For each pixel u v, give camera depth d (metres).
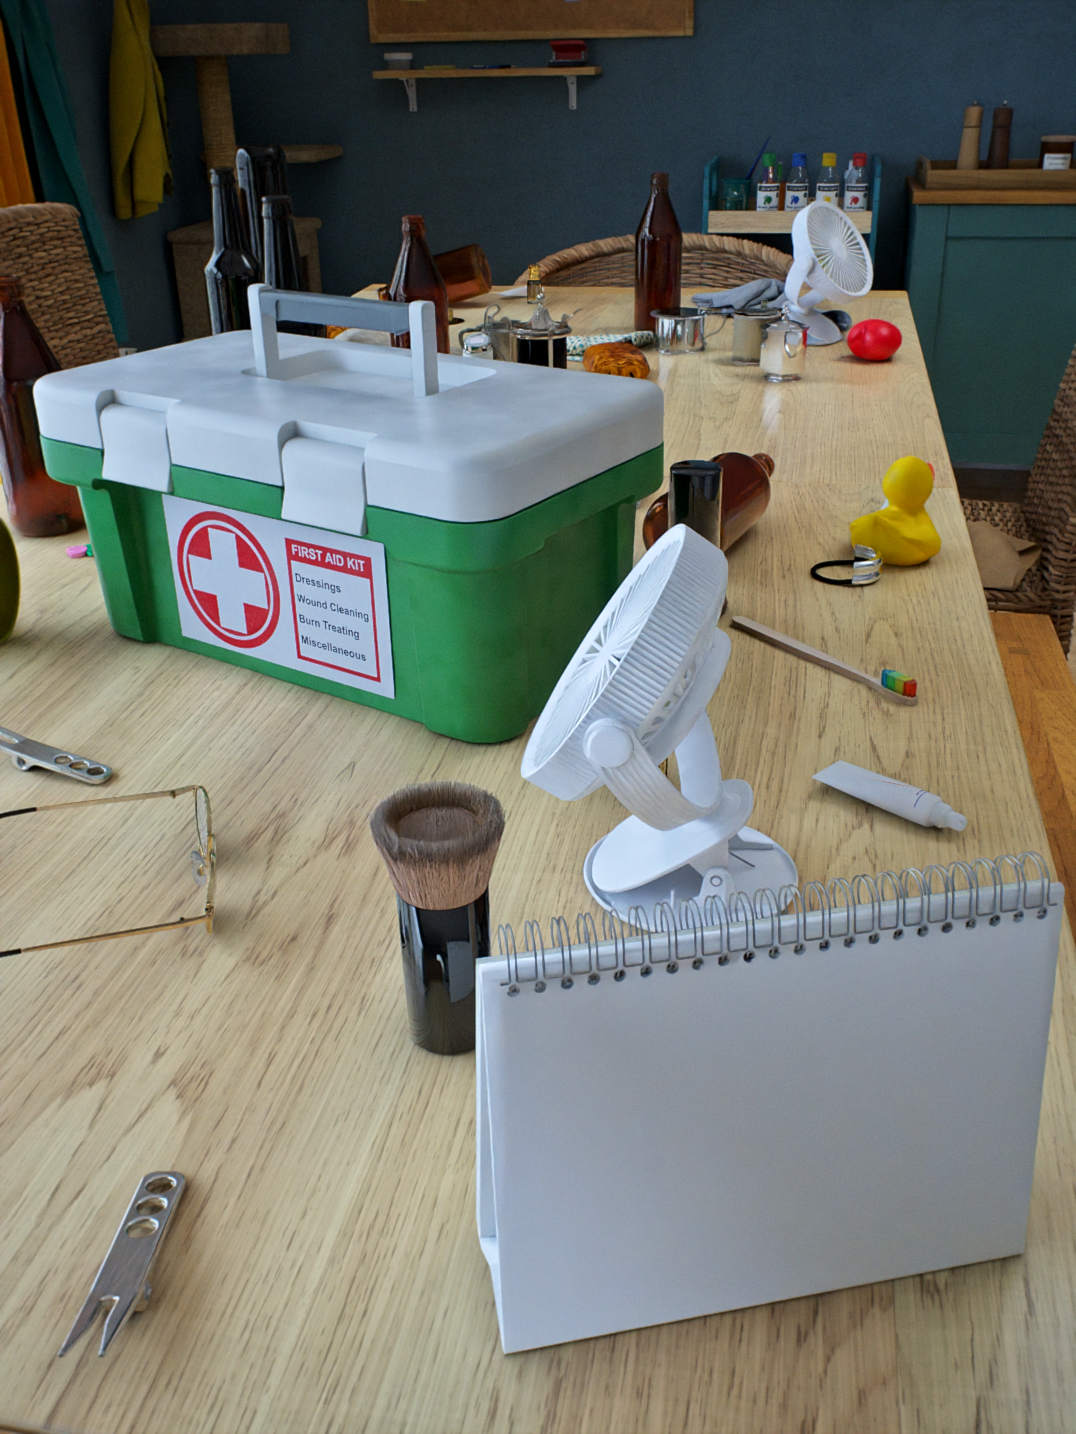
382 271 4.071
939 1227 0.486
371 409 0.859
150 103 3.264
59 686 0.966
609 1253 0.459
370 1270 0.500
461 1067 0.599
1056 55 3.482
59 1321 0.483
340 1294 0.491
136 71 3.214
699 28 3.618
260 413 0.855
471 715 0.857
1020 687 1.587
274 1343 0.473
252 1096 0.585
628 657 0.604
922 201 3.286
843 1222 0.476
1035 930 0.449
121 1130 0.568
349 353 1.030
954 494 1.325
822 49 3.582
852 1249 0.481
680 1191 0.456
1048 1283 0.489
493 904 0.711
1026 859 0.740
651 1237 0.461
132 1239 0.503
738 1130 0.452
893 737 0.871
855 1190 0.472
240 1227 0.520
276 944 0.683
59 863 0.755
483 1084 0.450
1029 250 3.305
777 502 1.314
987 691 0.929
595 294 2.406
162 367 0.985
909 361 1.865
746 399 1.689
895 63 3.562
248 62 3.885
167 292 3.704
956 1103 0.467
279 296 0.936
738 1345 0.469
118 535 0.983
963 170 3.281
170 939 0.689
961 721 0.889
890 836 0.763
